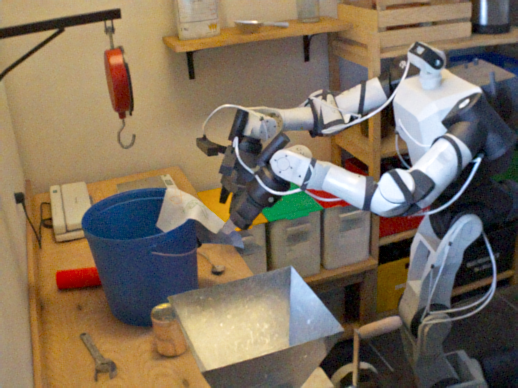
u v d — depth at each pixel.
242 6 2.380
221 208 2.428
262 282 1.181
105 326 1.550
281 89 2.578
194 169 2.585
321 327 1.075
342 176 1.395
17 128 2.260
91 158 2.411
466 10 2.346
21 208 1.949
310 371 1.089
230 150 1.497
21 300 1.419
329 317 1.050
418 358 1.887
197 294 1.145
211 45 2.154
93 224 1.585
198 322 1.144
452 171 1.358
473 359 2.083
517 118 1.565
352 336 2.687
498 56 2.753
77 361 1.424
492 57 2.797
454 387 1.968
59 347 1.477
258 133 1.663
